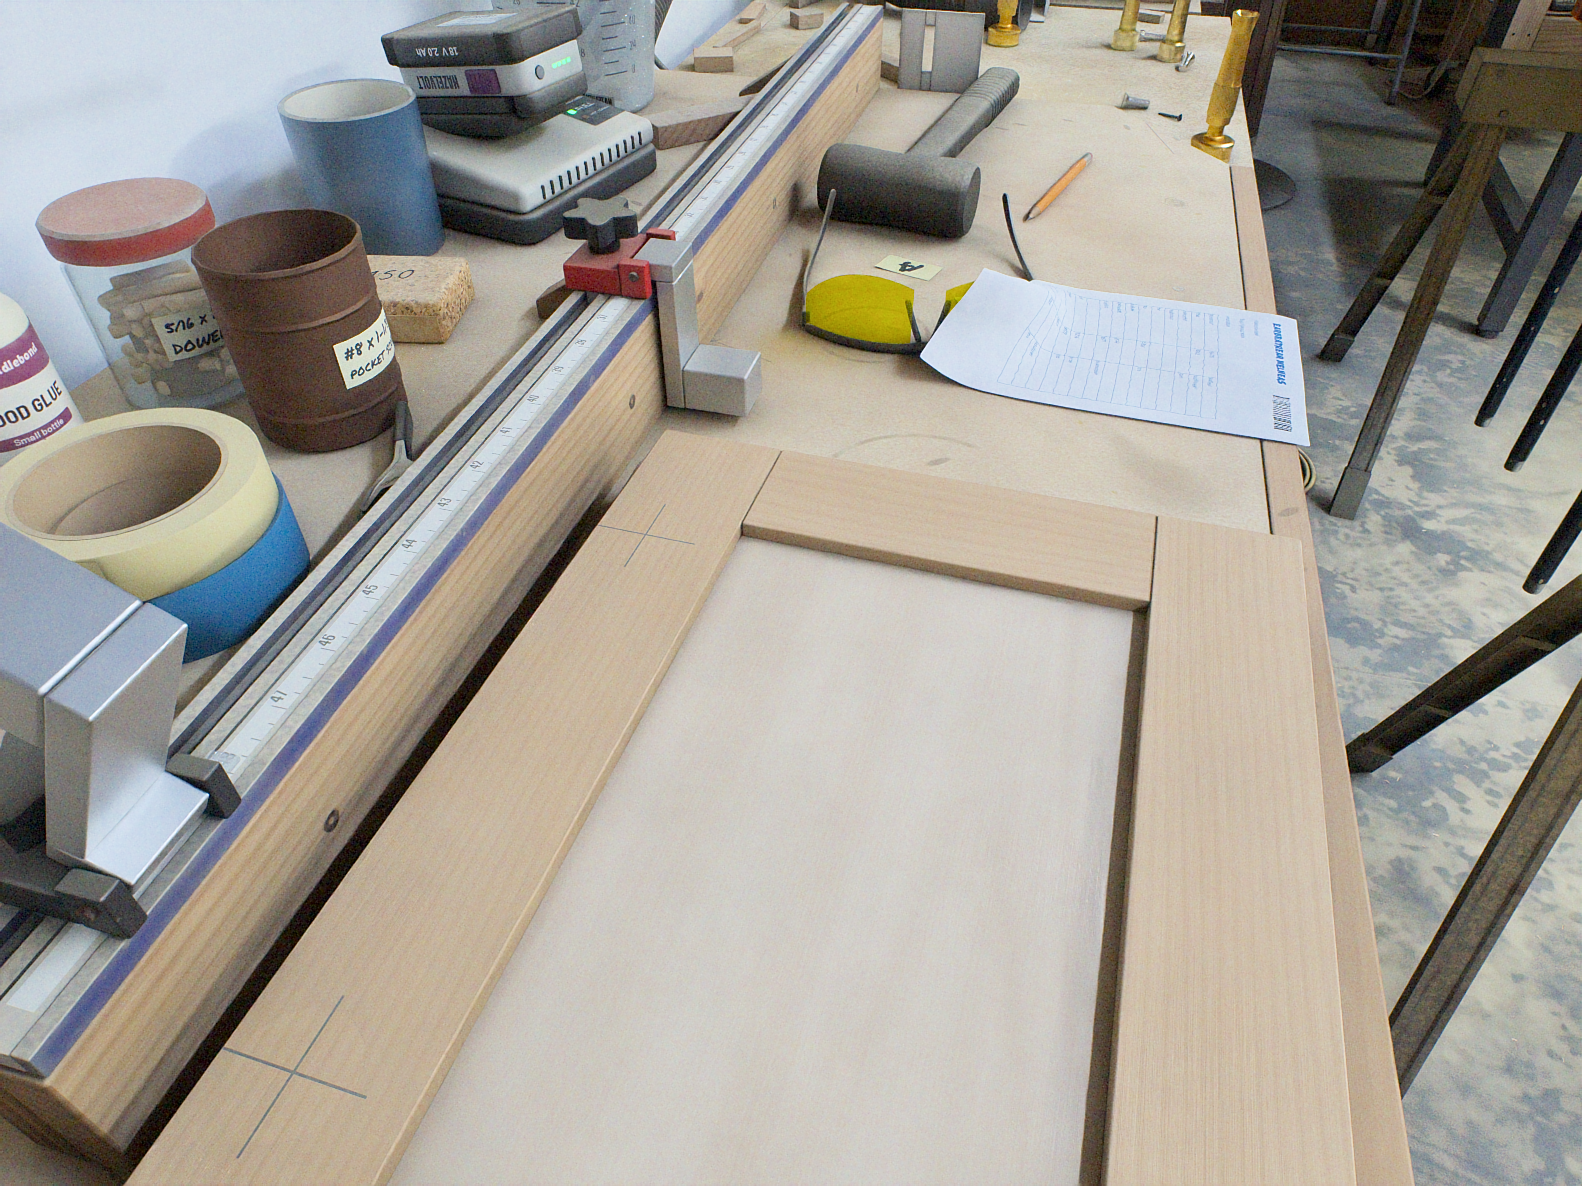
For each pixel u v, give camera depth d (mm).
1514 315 2510
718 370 540
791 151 722
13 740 261
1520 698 1593
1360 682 1618
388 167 656
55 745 213
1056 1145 258
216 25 685
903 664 381
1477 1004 1234
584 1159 256
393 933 294
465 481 401
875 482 453
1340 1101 260
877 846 323
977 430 552
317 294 486
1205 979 284
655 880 314
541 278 686
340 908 300
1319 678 419
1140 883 306
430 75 714
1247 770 337
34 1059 237
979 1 1431
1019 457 534
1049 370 596
